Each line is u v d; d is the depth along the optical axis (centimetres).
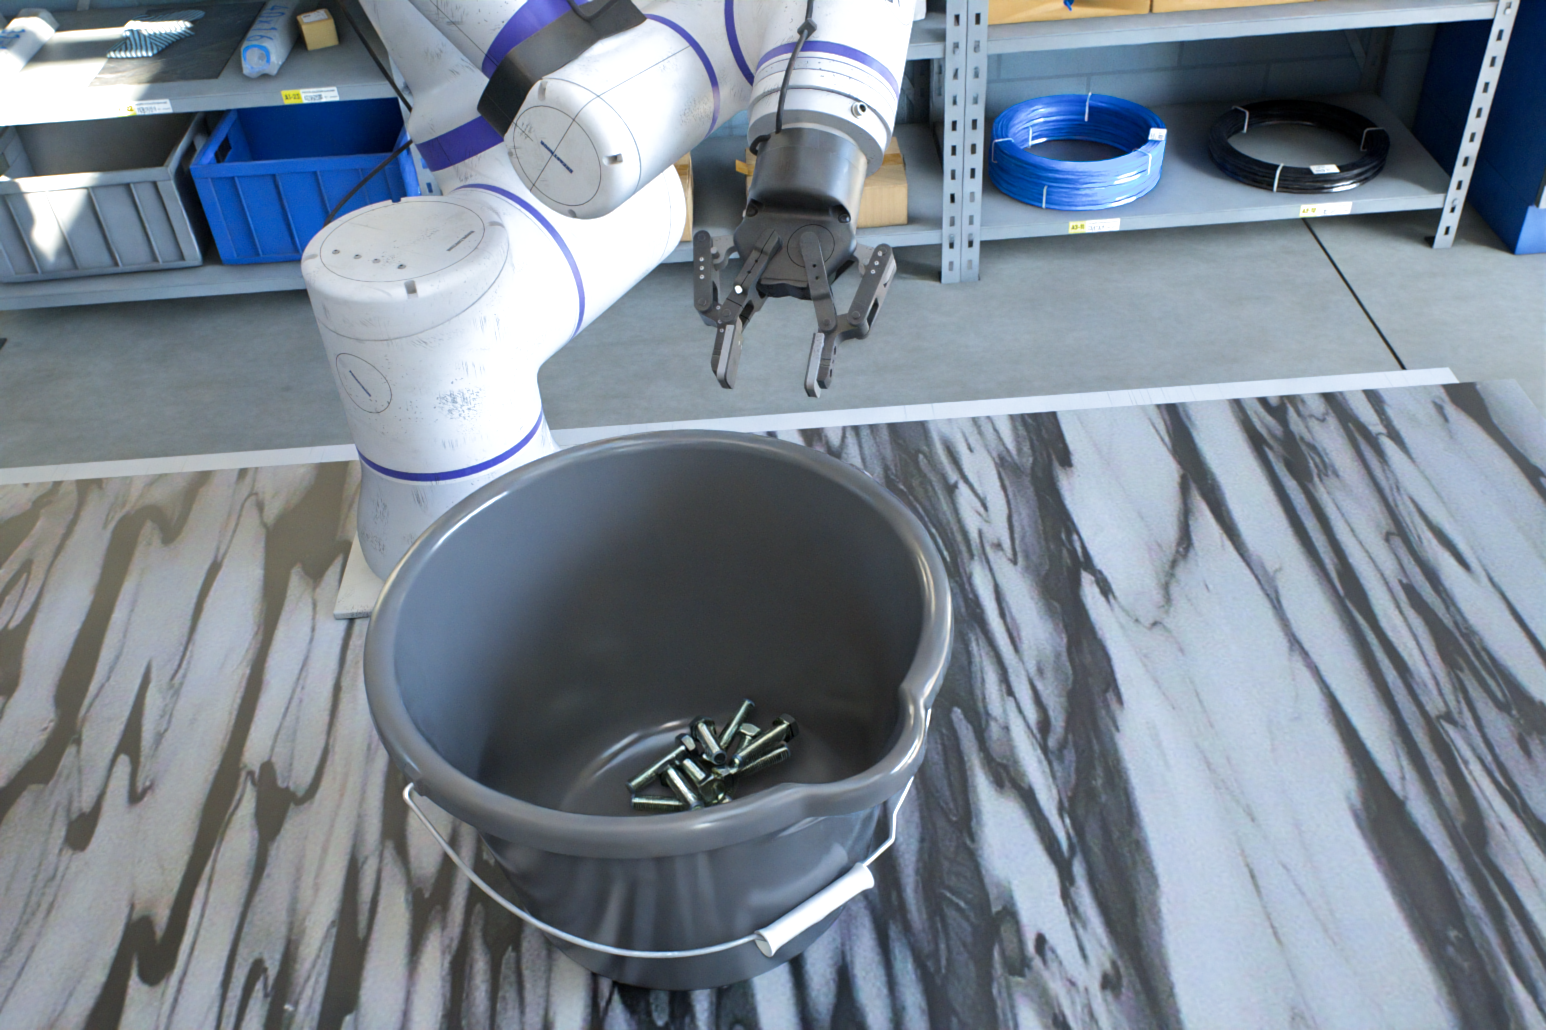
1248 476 128.8
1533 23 273.8
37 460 261.8
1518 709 106.3
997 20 263.3
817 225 94.5
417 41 115.6
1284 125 310.1
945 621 82.2
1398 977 90.2
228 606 123.1
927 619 82.5
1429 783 101.6
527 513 95.9
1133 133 301.4
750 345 277.7
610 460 97.1
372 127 299.8
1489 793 100.7
